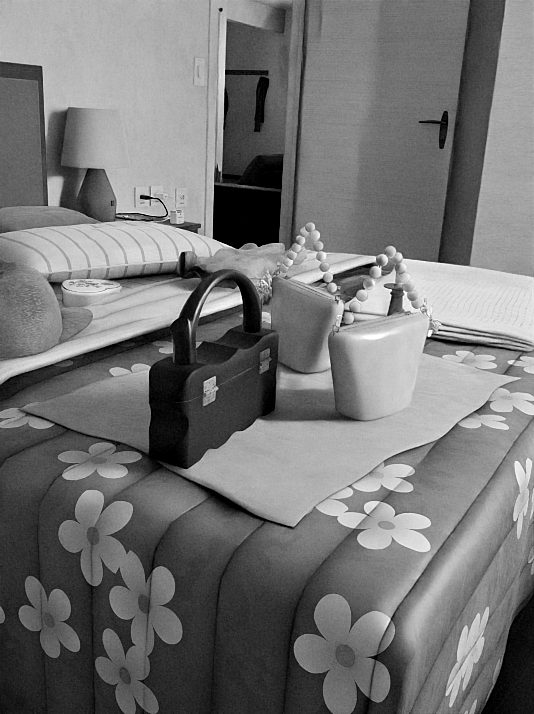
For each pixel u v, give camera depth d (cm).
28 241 179.0
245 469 83.3
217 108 955.2
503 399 110.0
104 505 75.9
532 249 322.5
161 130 316.3
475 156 381.0
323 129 411.8
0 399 101.9
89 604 77.6
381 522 74.0
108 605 75.8
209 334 134.4
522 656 142.3
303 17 405.6
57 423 92.9
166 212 330.5
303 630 63.4
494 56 364.6
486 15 361.9
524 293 171.1
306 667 63.8
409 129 385.1
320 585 64.2
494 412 106.6
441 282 179.2
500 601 91.0
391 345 97.1
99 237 183.4
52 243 176.2
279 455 87.2
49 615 81.9
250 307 93.2
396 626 60.6
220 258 164.9
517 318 148.4
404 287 100.3
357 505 77.1
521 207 320.5
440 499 79.8
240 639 67.3
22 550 81.5
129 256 181.2
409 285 100.0
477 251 335.1
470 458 89.7
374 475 84.6
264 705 67.7
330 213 421.8
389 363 97.5
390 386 98.6
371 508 76.7
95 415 95.7
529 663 140.5
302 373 115.8
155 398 80.5
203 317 145.5
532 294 170.9
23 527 80.4
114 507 75.4
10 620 85.7
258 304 93.5
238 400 90.4
